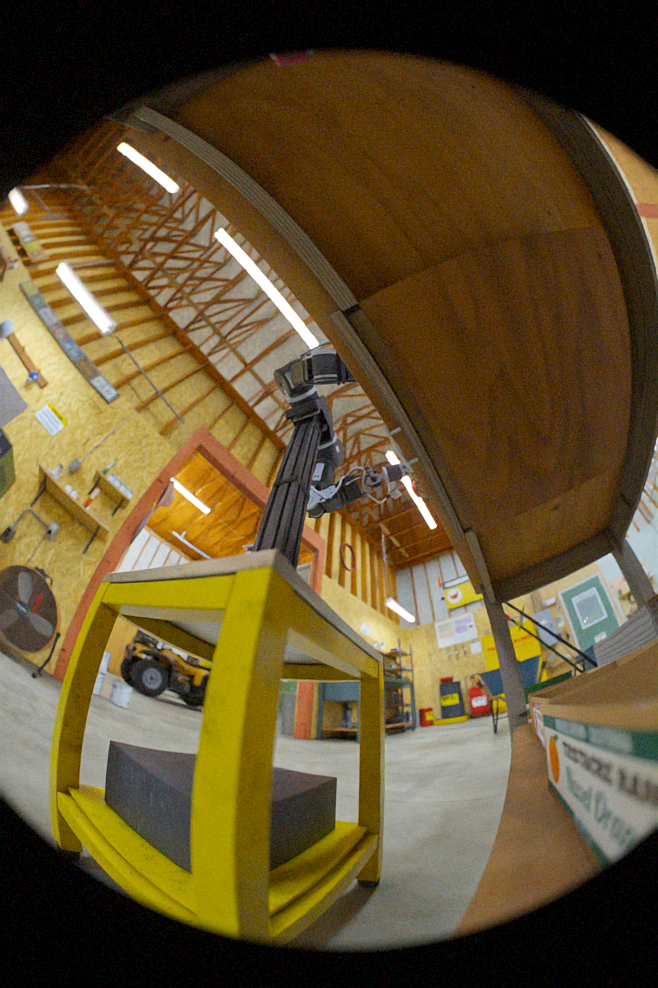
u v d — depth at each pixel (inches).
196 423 117.54
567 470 16.19
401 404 14.95
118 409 72.66
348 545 196.39
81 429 56.73
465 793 15.93
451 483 18.62
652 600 8.52
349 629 11.44
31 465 37.79
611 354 9.21
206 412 126.70
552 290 7.88
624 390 10.57
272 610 6.26
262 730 4.14
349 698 96.88
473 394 13.09
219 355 191.03
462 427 14.63
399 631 216.94
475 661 170.19
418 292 9.55
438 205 7.96
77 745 3.40
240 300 145.19
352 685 101.05
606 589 131.58
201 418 121.87
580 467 15.85
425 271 8.74
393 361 12.81
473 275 8.48
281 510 19.16
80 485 53.60
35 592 28.14
